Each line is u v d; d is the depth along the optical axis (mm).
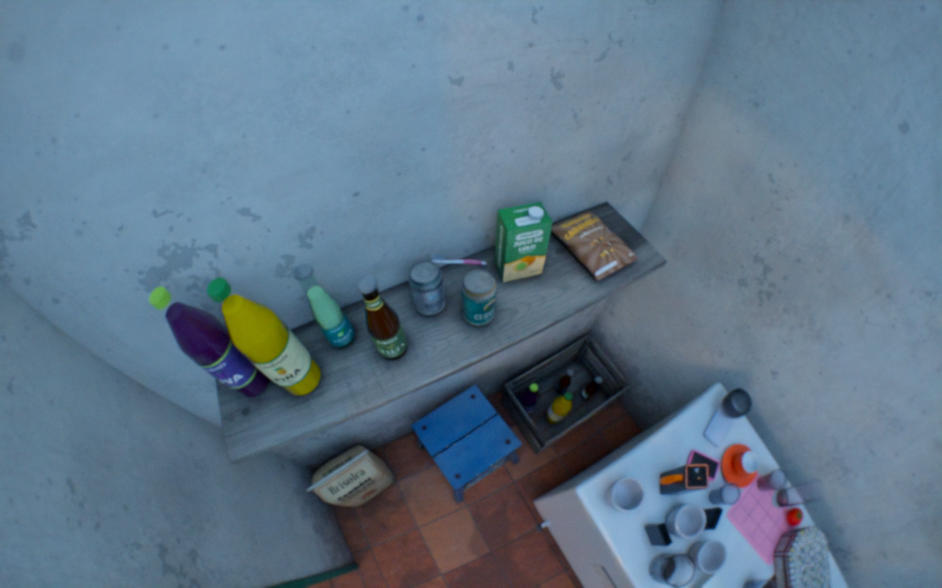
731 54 631
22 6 147
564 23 513
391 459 1684
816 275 647
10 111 212
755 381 929
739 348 965
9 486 218
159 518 507
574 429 1669
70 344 469
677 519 692
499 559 1383
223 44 335
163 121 360
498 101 591
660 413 1490
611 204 1011
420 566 1375
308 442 1317
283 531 980
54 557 231
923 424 385
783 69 530
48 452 321
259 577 704
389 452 1706
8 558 156
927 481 352
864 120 408
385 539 1452
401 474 1639
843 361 613
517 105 614
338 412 667
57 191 321
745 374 964
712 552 661
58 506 290
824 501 691
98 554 314
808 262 660
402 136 566
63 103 259
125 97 309
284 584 771
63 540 264
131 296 509
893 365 471
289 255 637
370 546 1432
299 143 491
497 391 1872
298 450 1339
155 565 419
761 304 841
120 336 549
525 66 556
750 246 821
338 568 1174
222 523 706
